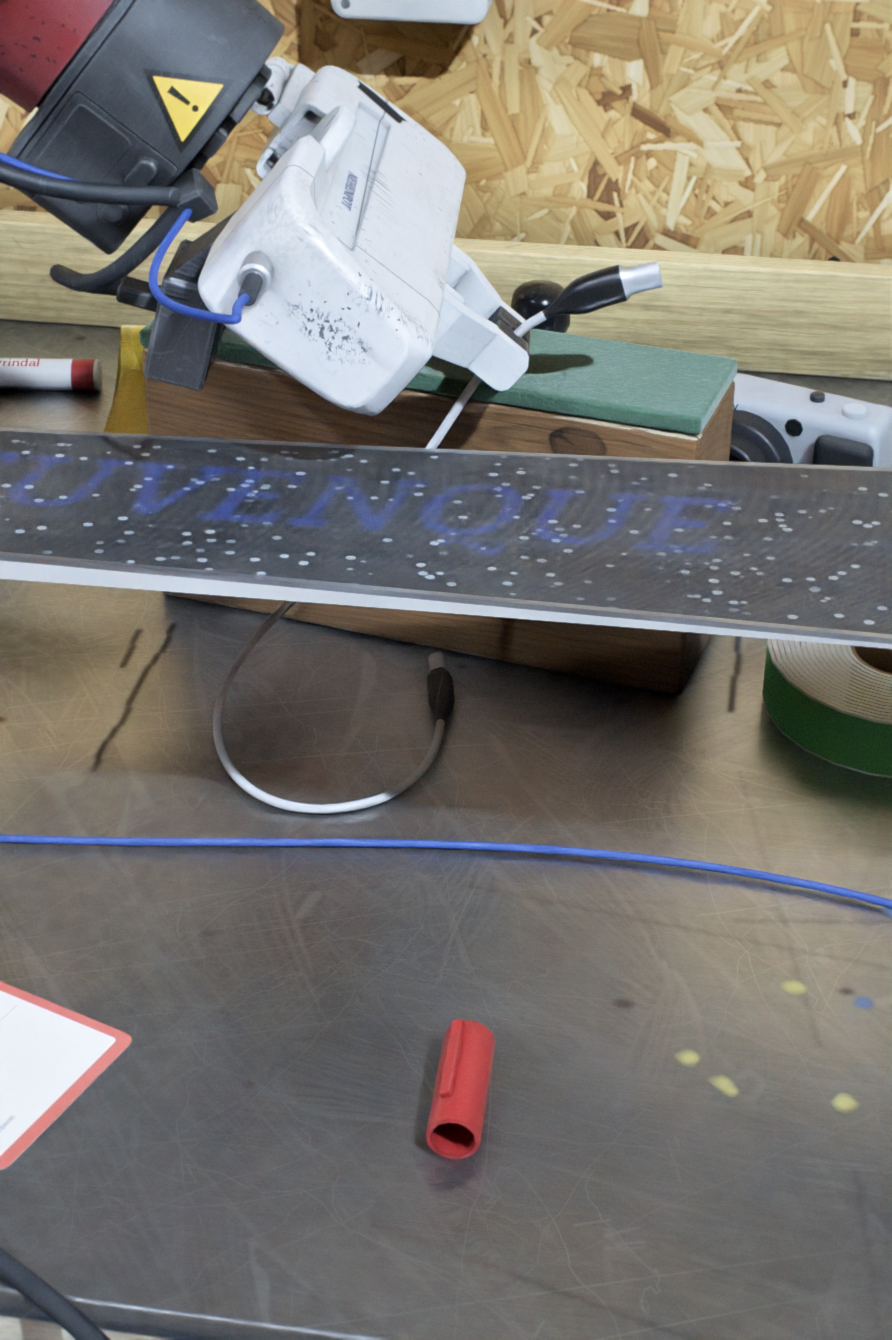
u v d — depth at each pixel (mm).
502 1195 650
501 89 1137
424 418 856
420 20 1080
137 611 941
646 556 693
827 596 670
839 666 854
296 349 709
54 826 808
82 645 917
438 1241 634
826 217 1145
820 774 836
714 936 753
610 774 836
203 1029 712
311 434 879
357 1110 680
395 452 759
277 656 910
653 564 689
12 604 946
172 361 799
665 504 723
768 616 660
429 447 829
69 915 763
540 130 1146
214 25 729
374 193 772
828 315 1128
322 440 878
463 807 818
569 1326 608
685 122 1130
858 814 814
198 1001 724
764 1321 609
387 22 1128
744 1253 630
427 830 806
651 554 694
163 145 736
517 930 756
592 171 1153
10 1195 650
